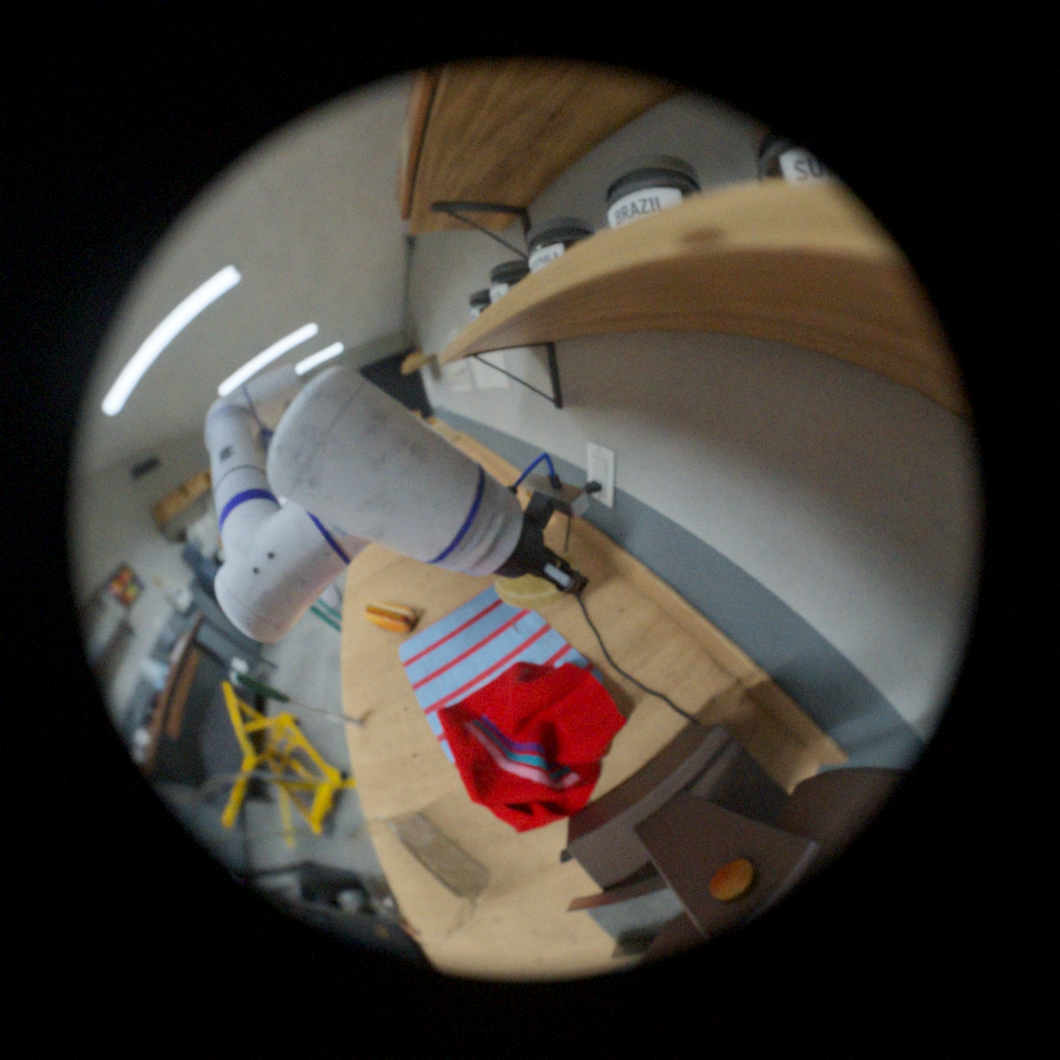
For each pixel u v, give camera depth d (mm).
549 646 364
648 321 131
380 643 399
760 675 167
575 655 342
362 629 430
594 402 337
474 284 419
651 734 205
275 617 108
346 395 85
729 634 238
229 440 141
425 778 182
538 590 294
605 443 364
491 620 425
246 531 107
